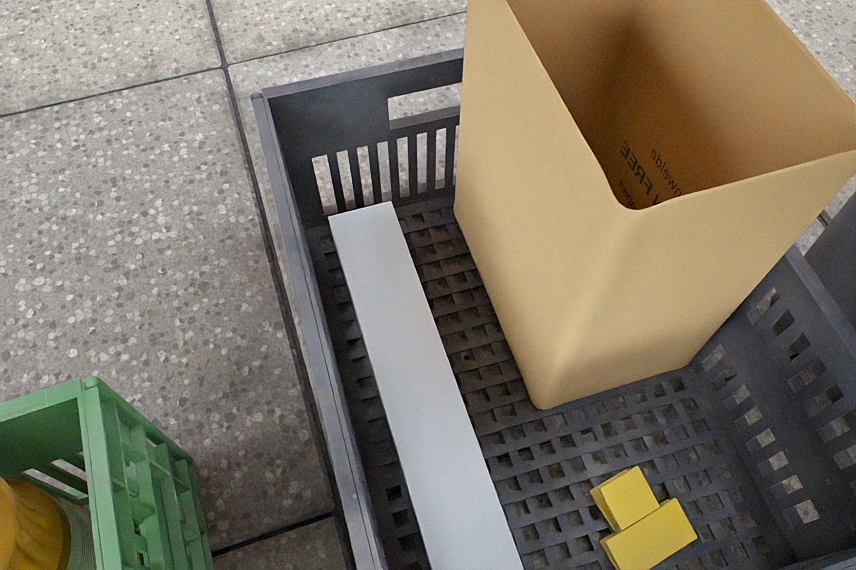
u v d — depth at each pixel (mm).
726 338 475
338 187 563
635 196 545
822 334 379
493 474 489
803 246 599
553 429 506
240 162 651
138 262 593
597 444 500
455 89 700
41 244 603
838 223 460
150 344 552
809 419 409
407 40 738
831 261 475
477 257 566
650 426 507
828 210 619
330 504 487
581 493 483
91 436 339
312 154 520
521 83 362
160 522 409
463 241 603
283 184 422
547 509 477
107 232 609
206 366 542
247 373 539
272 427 516
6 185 637
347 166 647
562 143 329
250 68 716
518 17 442
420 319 493
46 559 341
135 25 753
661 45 455
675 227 311
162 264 592
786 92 355
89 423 343
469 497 428
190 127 674
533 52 335
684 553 461
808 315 386
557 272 385
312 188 554
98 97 696
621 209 287
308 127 494
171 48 733
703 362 518
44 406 347
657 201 514
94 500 323
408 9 765
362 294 504
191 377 537
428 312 496
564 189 342
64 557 353
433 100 692
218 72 714
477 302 562
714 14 394
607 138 568
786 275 396
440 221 604
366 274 513
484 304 562
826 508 414
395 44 735
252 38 741
